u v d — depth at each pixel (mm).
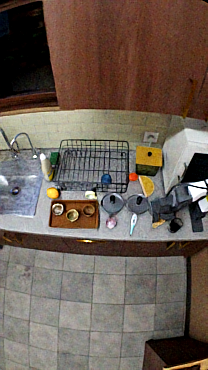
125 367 1260
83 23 374
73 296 1656
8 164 1332
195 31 350
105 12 339
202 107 609
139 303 1615
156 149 1166
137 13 334
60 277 1745
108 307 1604
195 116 653
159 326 1483
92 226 1067
